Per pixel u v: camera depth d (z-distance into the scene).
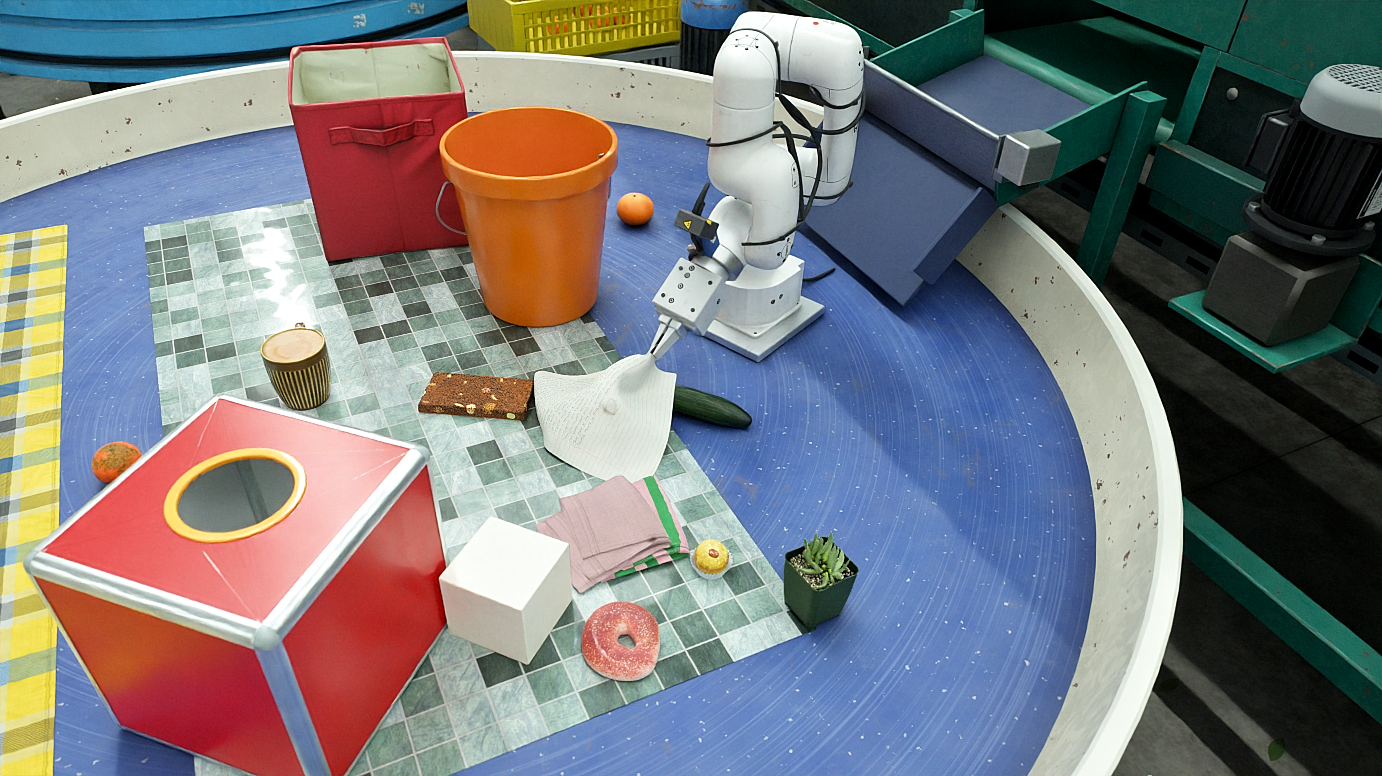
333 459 0.907
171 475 0.883
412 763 0.935
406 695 0.994
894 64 1.740
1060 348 1.472
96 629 0.828
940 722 0.989
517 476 1.256
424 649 1.014
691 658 1.041
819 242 1.771
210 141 2.033
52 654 1.021
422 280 1.625
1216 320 1.342
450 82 1.753
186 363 1.425
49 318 1.505
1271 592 1.559
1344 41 1.243
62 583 0.795
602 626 1.037
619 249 1.729
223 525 1.039
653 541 1.150
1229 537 1.654
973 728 0.985
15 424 1.307
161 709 0.886
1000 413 1.391
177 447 0.913
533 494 1.231
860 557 1.164
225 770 0.924
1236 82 1.393
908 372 1.463
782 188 1.227
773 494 1.246
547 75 2.168
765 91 1.178
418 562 0.957
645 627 1.042
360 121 1.523
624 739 0.963
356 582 0.852
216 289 1.584
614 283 1.638
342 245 1.643
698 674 1.025
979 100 1.707
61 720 0.961
